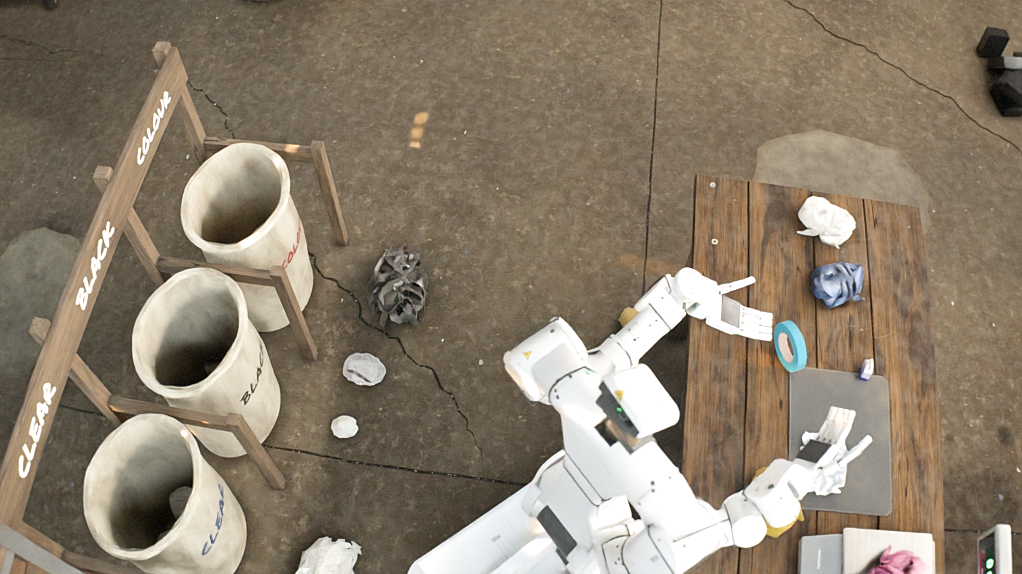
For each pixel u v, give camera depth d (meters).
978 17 4.138
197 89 3.842
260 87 3.840
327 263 3.394
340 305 3.305
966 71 3.937
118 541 2.438
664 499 1.575
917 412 2.231
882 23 4.076
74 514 2.892
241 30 4.022
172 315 2.762
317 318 3.279
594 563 1.972
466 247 3.428
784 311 2.381
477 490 2.963
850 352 2.320
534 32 3.993
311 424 3.075
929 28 4.075
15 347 3.209
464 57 3.916
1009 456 2.989
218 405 2.646
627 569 1.687
